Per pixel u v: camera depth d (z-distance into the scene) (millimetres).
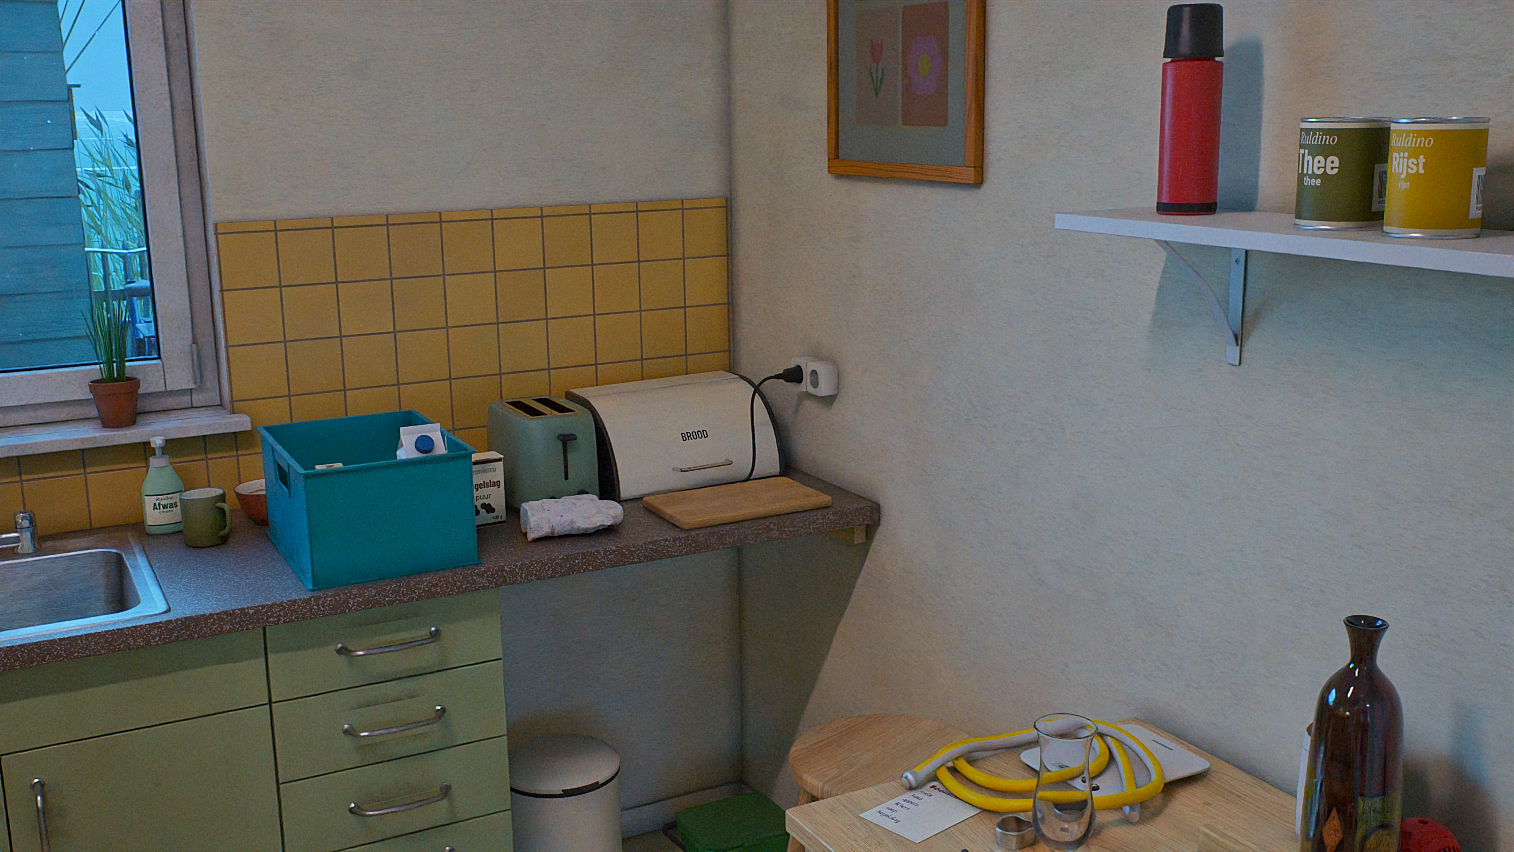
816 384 3037
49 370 2828
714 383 3180
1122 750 2097
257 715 2452
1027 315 2445
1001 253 2487
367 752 2553
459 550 2558
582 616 3349
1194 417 2133
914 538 2823
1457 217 1574
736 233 3331
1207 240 1771
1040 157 2370
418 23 2946
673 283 3298
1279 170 1945
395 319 3022
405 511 2500
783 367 3207
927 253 2678
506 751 2676
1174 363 2156
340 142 2916
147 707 2367
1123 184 2208
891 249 2781
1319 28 1864
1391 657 1875
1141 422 2232
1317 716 1710
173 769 2403
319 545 2442
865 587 3005
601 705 3412
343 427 2803
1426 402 1787
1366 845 1684
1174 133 1916
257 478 2949
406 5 2929
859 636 3049
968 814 1990
